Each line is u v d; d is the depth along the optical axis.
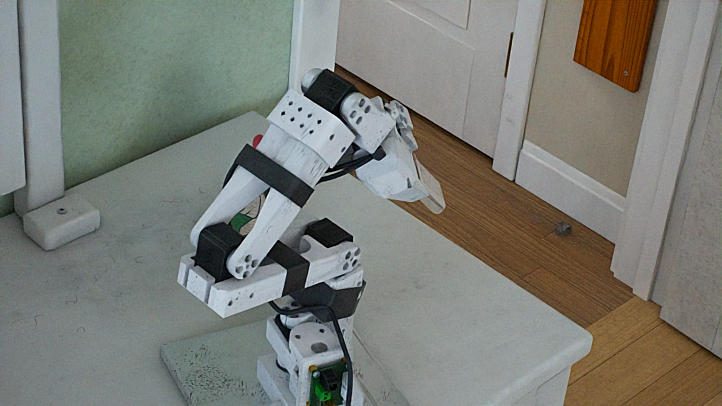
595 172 2.823
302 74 1.659
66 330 1.315
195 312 1.347
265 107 1.665
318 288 1.205
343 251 1.184
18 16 1.302
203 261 1.120
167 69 1.532
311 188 1.116
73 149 1.492
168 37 1.512
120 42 1.469
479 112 2.988
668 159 2.554
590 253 2.807
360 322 1.354
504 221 2.865
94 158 1.518
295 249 1.203
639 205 2.652
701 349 2.614
